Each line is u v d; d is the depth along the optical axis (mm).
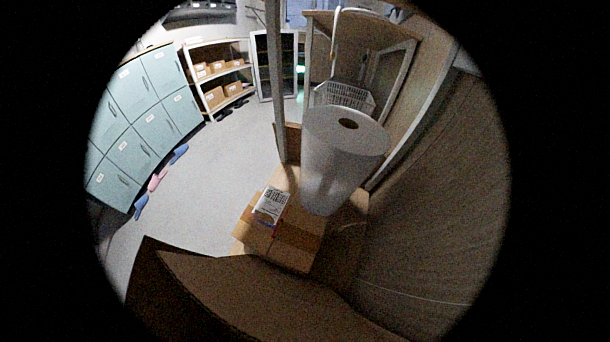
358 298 215
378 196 384
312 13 168
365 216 398
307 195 317
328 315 89
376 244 282
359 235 362
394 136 355
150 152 528
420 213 165
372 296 176
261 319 55
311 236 273
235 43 900
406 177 247
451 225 85
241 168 697
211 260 122
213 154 771
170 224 467
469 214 58
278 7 83
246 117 1057
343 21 192
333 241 354
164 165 710
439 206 121
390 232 243
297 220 295
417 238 149
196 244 437
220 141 853
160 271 61
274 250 254
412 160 232
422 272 101
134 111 277
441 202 119
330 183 219
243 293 85
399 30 114
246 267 173
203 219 512
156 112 458
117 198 276
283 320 63
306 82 452
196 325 83
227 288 79
